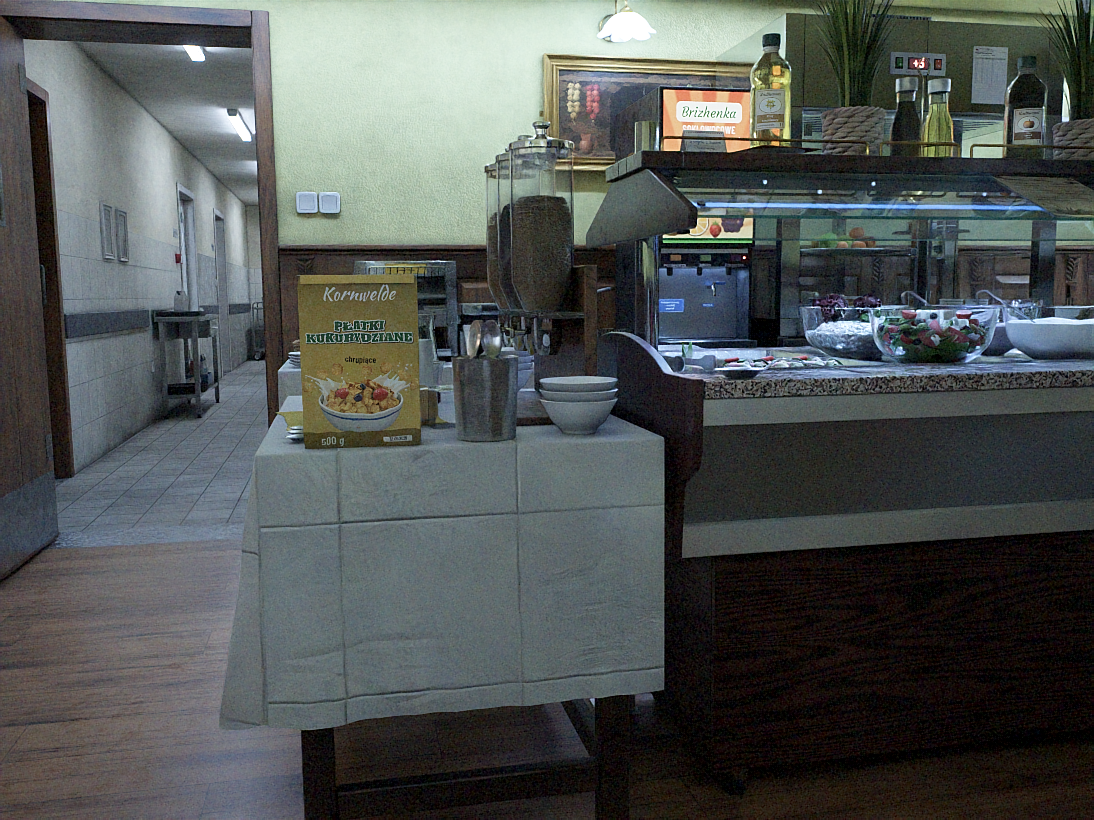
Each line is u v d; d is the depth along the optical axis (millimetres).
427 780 1691
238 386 10919
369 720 2264
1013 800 1879
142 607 3112
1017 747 2097
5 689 2466
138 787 1964
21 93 3725
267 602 1528
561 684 1636
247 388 10665
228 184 13118
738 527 1743
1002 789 1921
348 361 1544
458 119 3991
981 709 1934
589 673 1648
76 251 5696
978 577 1897
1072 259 4607
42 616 3033
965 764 2024
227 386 10933
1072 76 2180
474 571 1588
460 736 2177
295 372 3265
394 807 1676
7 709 2345
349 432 1557
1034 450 1879
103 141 6448
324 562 1534
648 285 1986
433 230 4021
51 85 5310
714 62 4154
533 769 1727
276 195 3876
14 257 3602
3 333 3474
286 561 1525
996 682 1934
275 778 1995
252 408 8718
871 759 2050
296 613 1533
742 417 1611
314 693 1546
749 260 3617
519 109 4038
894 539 1812
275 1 3793
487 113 4012
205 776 2006
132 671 2577
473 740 2157
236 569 3538
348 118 3900
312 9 3825
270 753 2105
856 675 1865
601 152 4112
